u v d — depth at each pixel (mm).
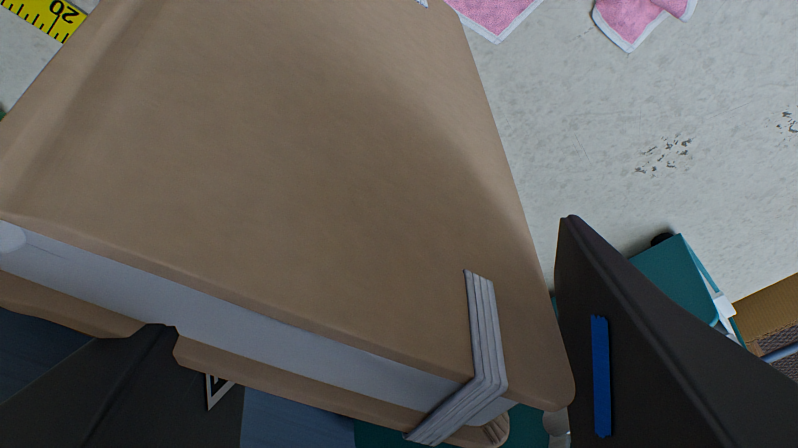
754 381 52
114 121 61
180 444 66
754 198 498
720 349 57
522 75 382
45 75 59
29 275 58
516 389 74
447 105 121
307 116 85
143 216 56
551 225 506
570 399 80
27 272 58
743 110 416
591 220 505
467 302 80
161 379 61
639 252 548
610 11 338
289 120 82
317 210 73
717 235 537
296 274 64
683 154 449
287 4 107
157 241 55
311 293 63
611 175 462
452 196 97
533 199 478
